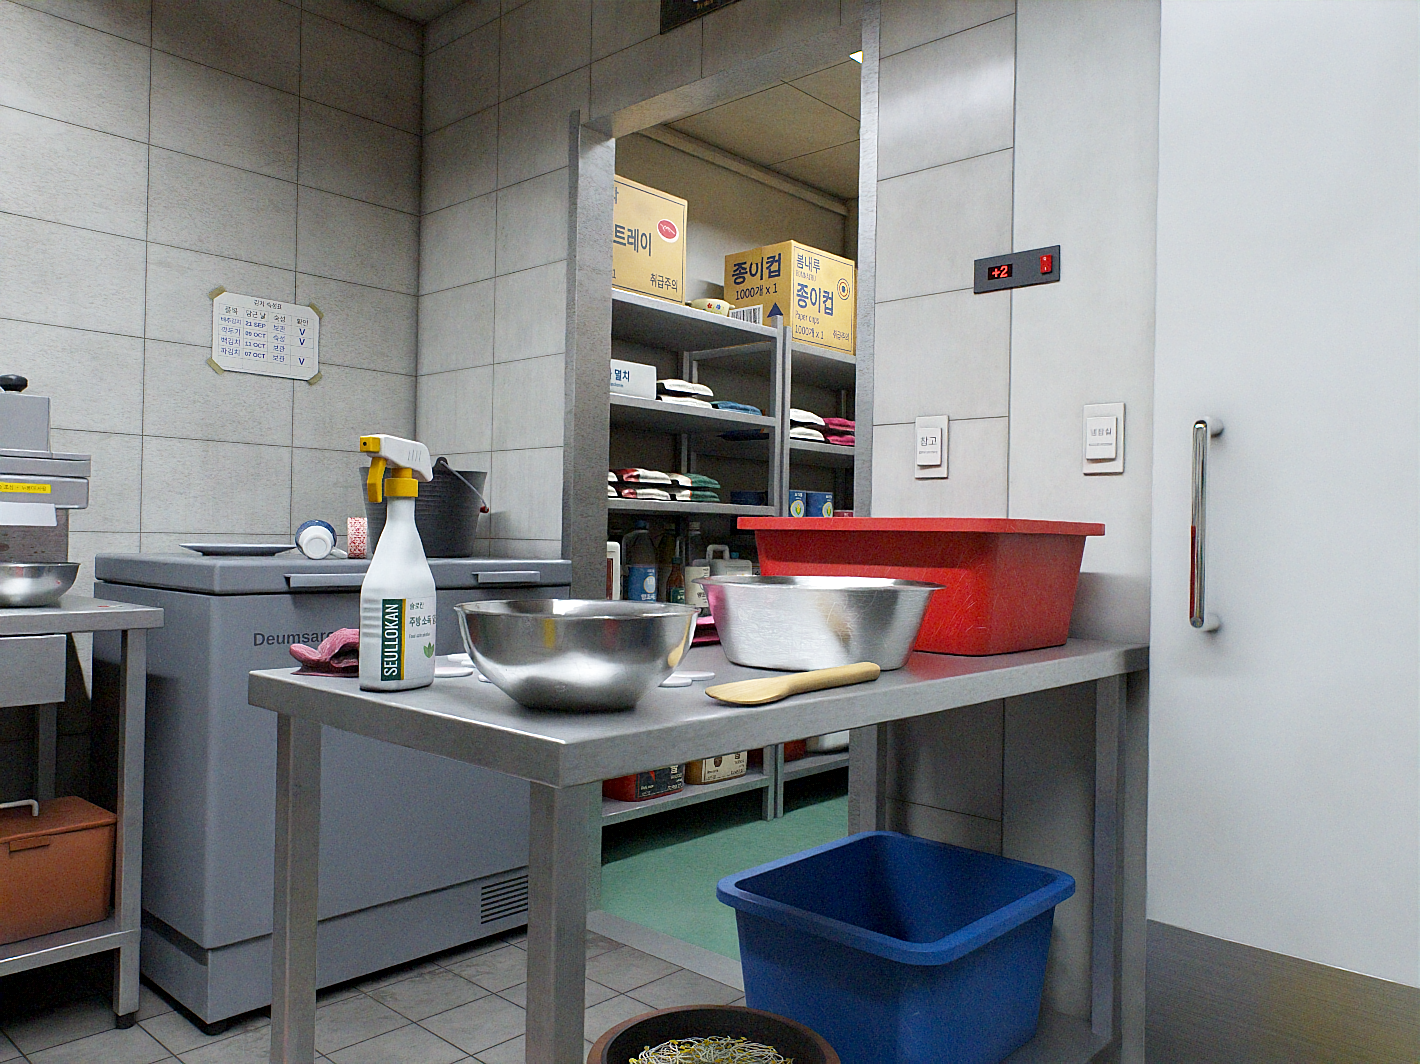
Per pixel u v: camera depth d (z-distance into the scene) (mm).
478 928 2597
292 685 1172
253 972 2191
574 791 911
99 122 2675
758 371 4453
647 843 3540
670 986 2419
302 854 1227
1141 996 1804
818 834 3687
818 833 3699
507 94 3050
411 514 1135
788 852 3469
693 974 2487
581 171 2834
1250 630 1614
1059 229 1925
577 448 2834
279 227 3016
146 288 2759
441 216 3266
